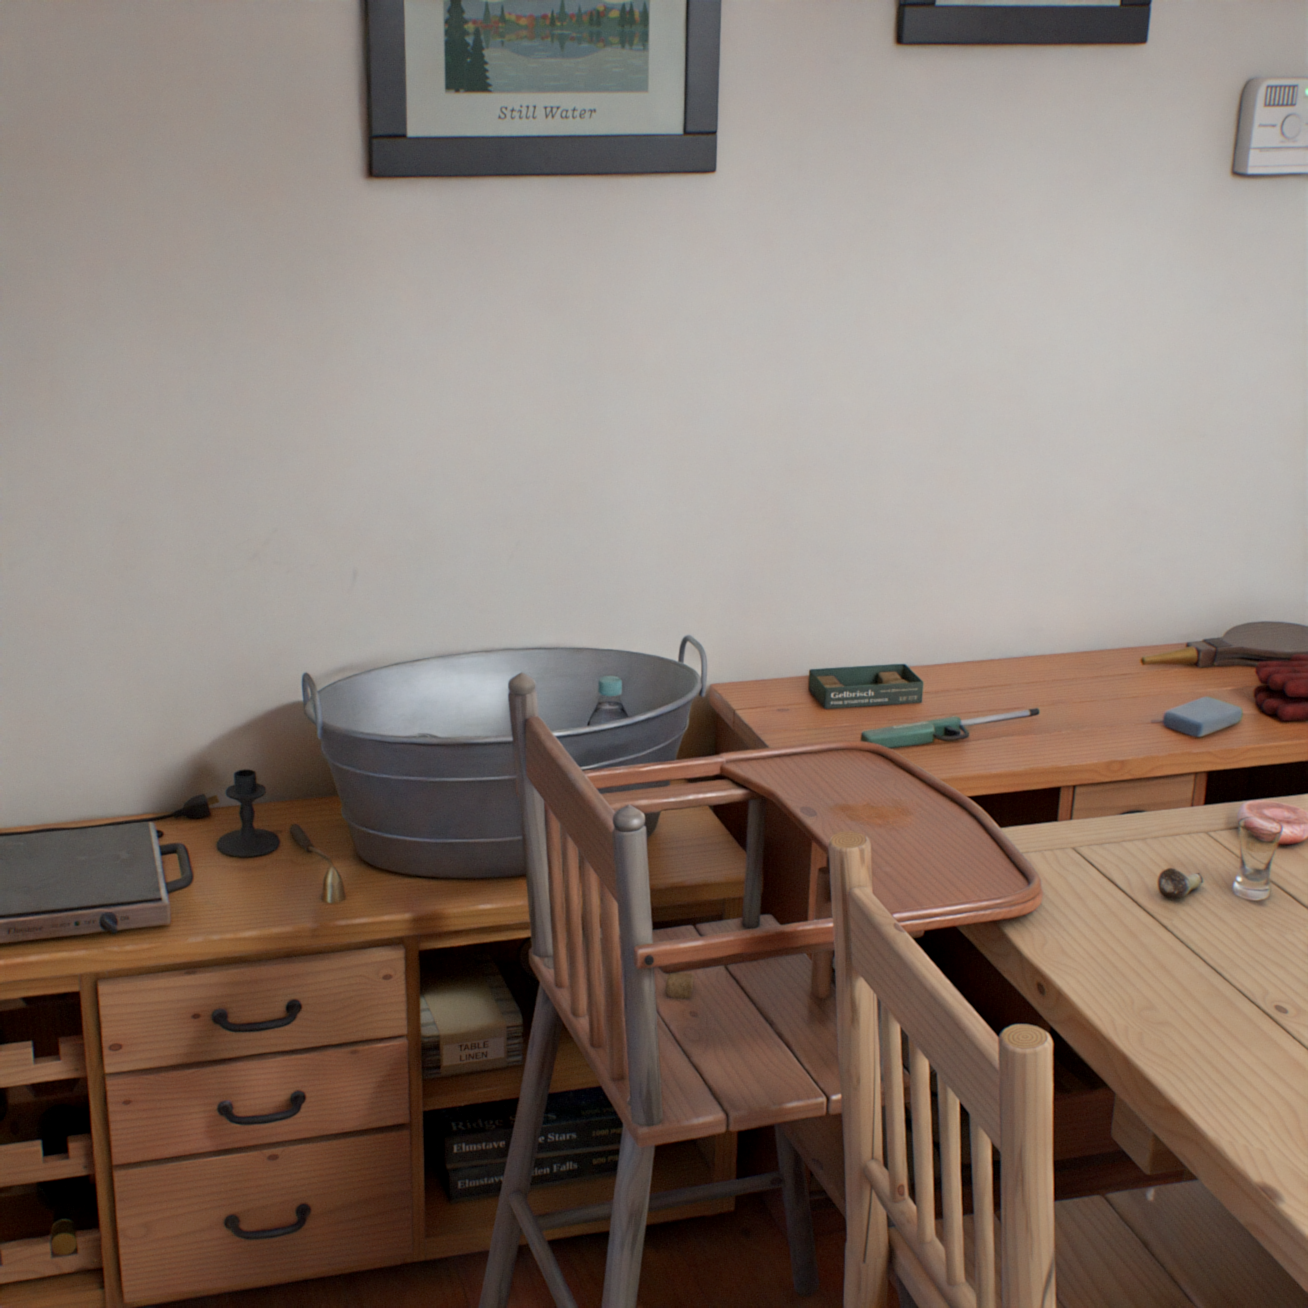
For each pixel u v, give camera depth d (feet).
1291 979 6.937
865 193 9.638
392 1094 8.969
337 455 9.350
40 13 8.394
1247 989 6.866
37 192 8.618
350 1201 9.093
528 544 9.754
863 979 6.779
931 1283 7.039
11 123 8.501
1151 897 7.516
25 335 8.795
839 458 10.058
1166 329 10.325
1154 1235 7.323
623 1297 7.381
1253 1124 6.082
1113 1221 7.399
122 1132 8.664
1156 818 8.195
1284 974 6.970
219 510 9.283
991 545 10.460
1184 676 10.402
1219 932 7.258
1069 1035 6.808
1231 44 9.906
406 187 9.034
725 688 10.139
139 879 8.604
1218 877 7.686
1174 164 10.033
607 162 9.174
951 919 7.138
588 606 9.948
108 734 9.489
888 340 9.921
